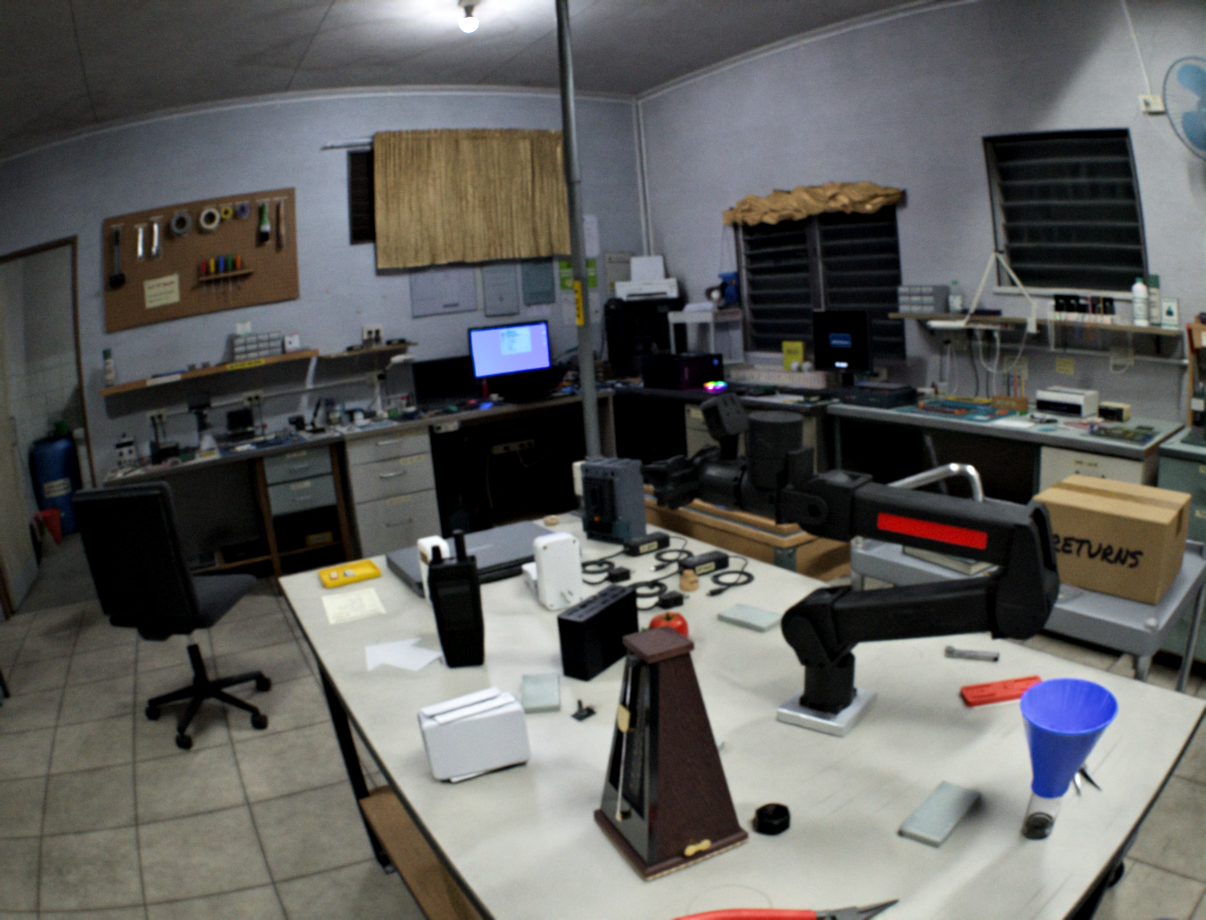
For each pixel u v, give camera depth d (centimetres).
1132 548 93.1
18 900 107.9
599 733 88.6
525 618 125.4
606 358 508.4
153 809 171.3
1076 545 101.9
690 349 498.7
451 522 407.9
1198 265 211.8
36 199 288.2
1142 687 76.9
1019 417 264.8
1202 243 207.3
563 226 472.3
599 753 84.2
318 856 162.9
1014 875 52.6
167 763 197.9
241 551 381.4
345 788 195.5
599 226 491.4
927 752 75.9
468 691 100.8
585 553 156.8
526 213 456.6
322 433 369.8
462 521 409.7
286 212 379.2
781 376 401.4
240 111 352.2
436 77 397.4
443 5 286.8
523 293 468.9
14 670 247.5
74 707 224.7
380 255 411.3
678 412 512.7
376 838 160.7
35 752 185.9
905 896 54.1
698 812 63.8
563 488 495.1
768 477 84.2
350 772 155.8
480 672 106.5
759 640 110.5
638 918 56.5
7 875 115.7
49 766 179.8
